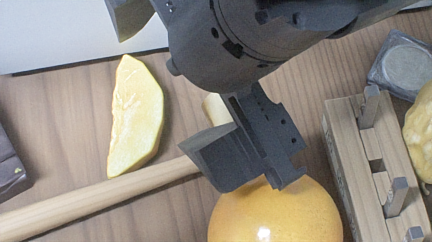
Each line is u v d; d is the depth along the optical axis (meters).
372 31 0.680
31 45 0.624
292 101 0.650
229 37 0.425
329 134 0.602
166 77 0.661
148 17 0.555
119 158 0.611
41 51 0.632
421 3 0.671
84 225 0.604
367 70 0.663
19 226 0.582
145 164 0.626
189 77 0.476
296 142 0.508
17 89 0.656
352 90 0.654
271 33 0.403
